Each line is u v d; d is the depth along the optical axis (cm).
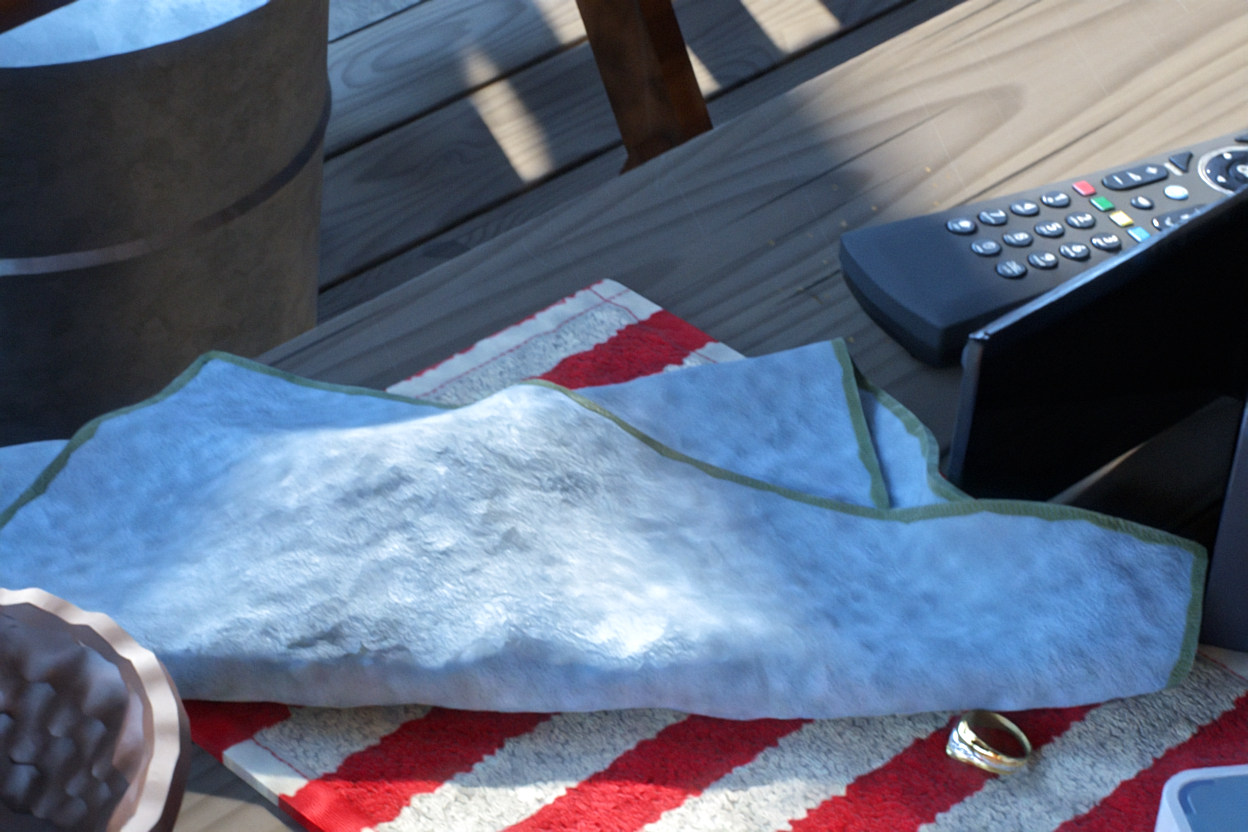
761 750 91.5
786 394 102.5
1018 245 107.9
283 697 91.4
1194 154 112.7
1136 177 111.3
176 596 93.0
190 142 186.2
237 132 188.5
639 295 108.4
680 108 156.4
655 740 91.7
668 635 92.0
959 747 90.9
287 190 195.4
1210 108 119.4
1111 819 89.8
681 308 108.7
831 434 101.5
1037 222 109.1
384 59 266.9
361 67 265.8
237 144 188.9
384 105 261.5
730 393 102.5
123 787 84.0
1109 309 98.0
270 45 187.7
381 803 89.4
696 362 105.5
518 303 108.6
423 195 251.7
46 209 184.4
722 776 90.6
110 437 99.7
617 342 106.3
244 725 91.7
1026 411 97.2
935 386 105.7
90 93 180.9
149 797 80.4
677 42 156.4
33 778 87.0
